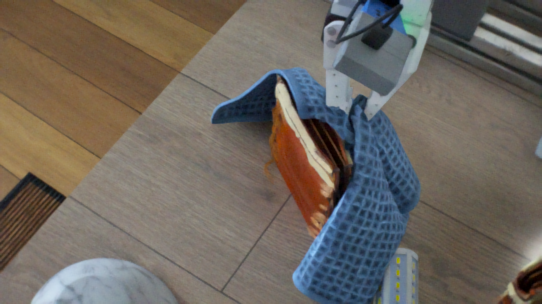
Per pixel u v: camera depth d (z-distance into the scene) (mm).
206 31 1790
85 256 607
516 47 708
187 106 698
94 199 638
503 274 613
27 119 1622
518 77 721
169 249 614
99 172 653
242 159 668
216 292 595
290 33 757
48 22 1790
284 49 744
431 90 723
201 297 592
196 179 654
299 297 596
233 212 637
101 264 550
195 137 679
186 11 1826
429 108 710
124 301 518
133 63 1725
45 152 1575
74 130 1611
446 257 621
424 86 726
